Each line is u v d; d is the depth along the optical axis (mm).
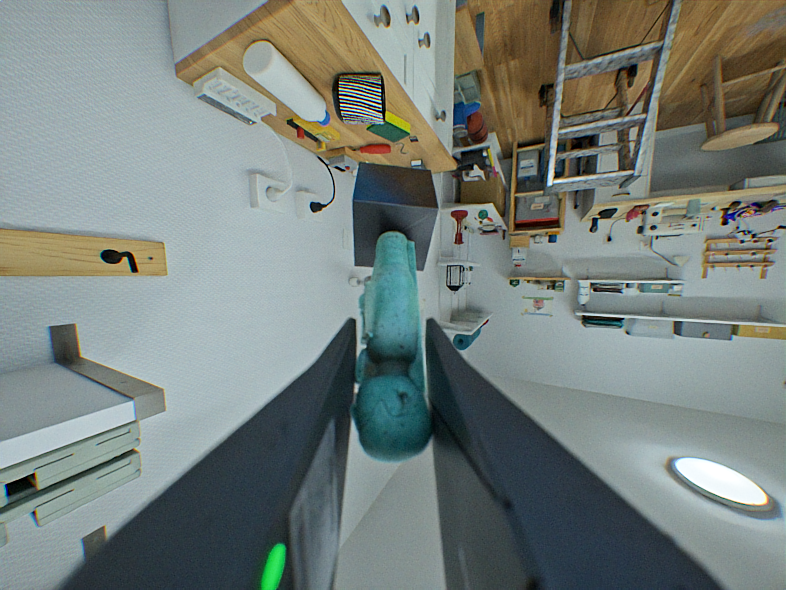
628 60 1212
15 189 408
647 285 2360
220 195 664
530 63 1590
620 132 1553
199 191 623
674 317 2304
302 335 925
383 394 78
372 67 532
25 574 436
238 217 707
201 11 501
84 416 283
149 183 544
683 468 1619
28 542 437
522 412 52
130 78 512
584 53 1520
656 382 2535
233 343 713
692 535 1258
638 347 2568
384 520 1323
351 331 83
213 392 675
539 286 2799
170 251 580
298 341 910
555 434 2035
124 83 505
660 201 1907
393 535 1248
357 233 137
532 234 2691
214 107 643
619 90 1607
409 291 93
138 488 555
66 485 278
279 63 477
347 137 804
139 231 534
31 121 417
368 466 1364
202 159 626
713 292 2301
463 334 2102
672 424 2180
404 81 681
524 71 1653
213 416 678
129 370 532
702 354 2373
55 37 434
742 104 1983
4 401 315
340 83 529
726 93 1862
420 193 135
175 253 589
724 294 2273
